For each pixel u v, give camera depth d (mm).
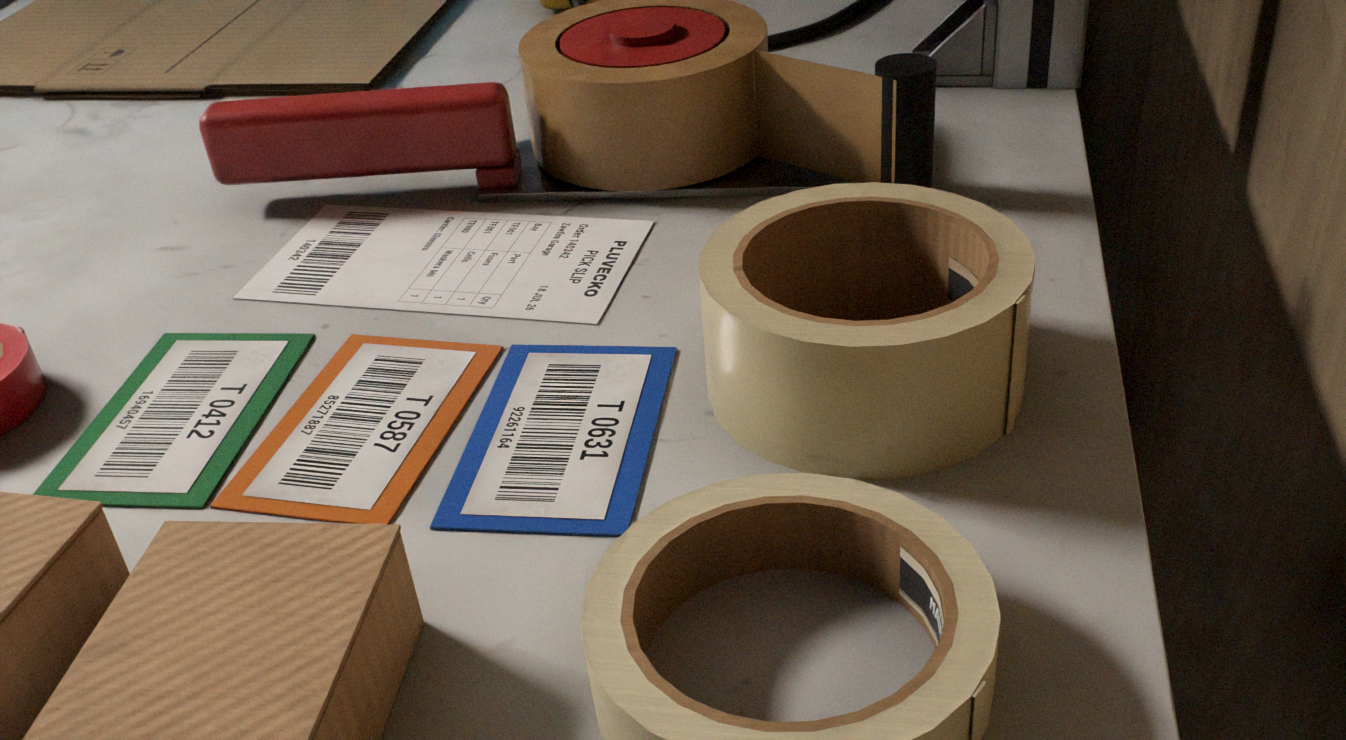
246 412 450
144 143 655
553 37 577
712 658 341
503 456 417
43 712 297
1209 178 720
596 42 568
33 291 536
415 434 431
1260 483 581
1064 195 534
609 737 316
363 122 555
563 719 328
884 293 459
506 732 326
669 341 468
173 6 812
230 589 326
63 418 458
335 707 299
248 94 696
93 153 650
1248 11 644
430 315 496
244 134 558
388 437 431
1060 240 505
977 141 582
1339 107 489
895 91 510
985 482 391
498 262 524
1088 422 410
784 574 365
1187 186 783
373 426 436
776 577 364
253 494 411
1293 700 516
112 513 412
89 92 712
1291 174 552
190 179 615
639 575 334
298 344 484
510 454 418
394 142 560
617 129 539
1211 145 719
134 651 310
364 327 492
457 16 777
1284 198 561
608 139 543
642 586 335
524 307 494
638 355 459
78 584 352
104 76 718
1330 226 494
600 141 545
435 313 496
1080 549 364
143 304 520
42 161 647
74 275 545
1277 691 539
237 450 432
